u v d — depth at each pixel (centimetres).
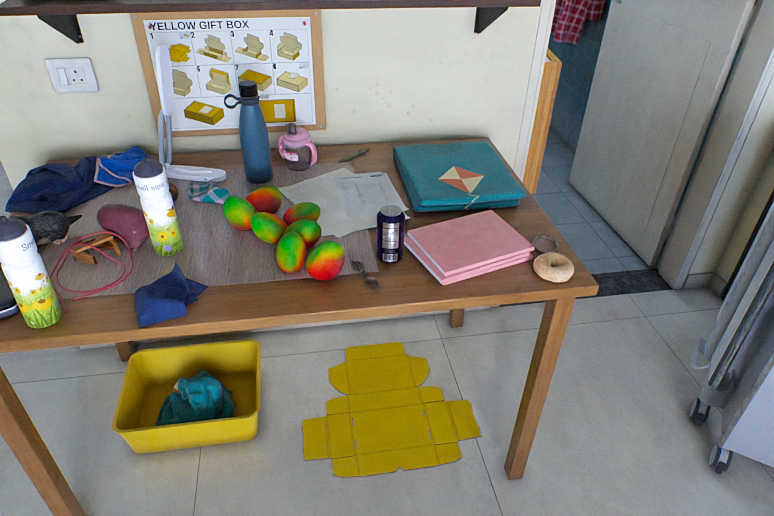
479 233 126.2
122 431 156.0
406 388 188.9
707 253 226.6
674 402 186.9
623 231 263.6
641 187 246.7
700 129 208.7
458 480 161.9
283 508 153.7
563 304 122.1
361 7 125.9
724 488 161.6
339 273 117.5
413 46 156.8
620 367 199.2
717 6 194.3
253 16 144.0
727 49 192.1
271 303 109.4
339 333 209.8
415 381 191.4
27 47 140.0
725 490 161.0
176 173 148.2
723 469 163.0
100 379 188.8
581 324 217.0
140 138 158.9
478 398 186.5
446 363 198.9
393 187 147.6
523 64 165.4
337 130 167.8
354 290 113.3
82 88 147.4
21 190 136.0
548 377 136.5
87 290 111.0
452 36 157.0
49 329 102.0
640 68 238.7
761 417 151.1
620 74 252.8
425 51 158.2
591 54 314.9
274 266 118.9
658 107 230.1
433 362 199.1
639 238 252.1
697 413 177.1
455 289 114.3
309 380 191.0
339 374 193.1
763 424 151.8
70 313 105.6
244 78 152.8
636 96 243.4
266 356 199.4
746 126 192.6
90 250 121.8
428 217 136.4
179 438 163.5
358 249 124.6
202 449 168.1
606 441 173.9
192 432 162.5
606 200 274.9
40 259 97.7
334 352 201.8
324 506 154.5
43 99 148.0
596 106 274.8
